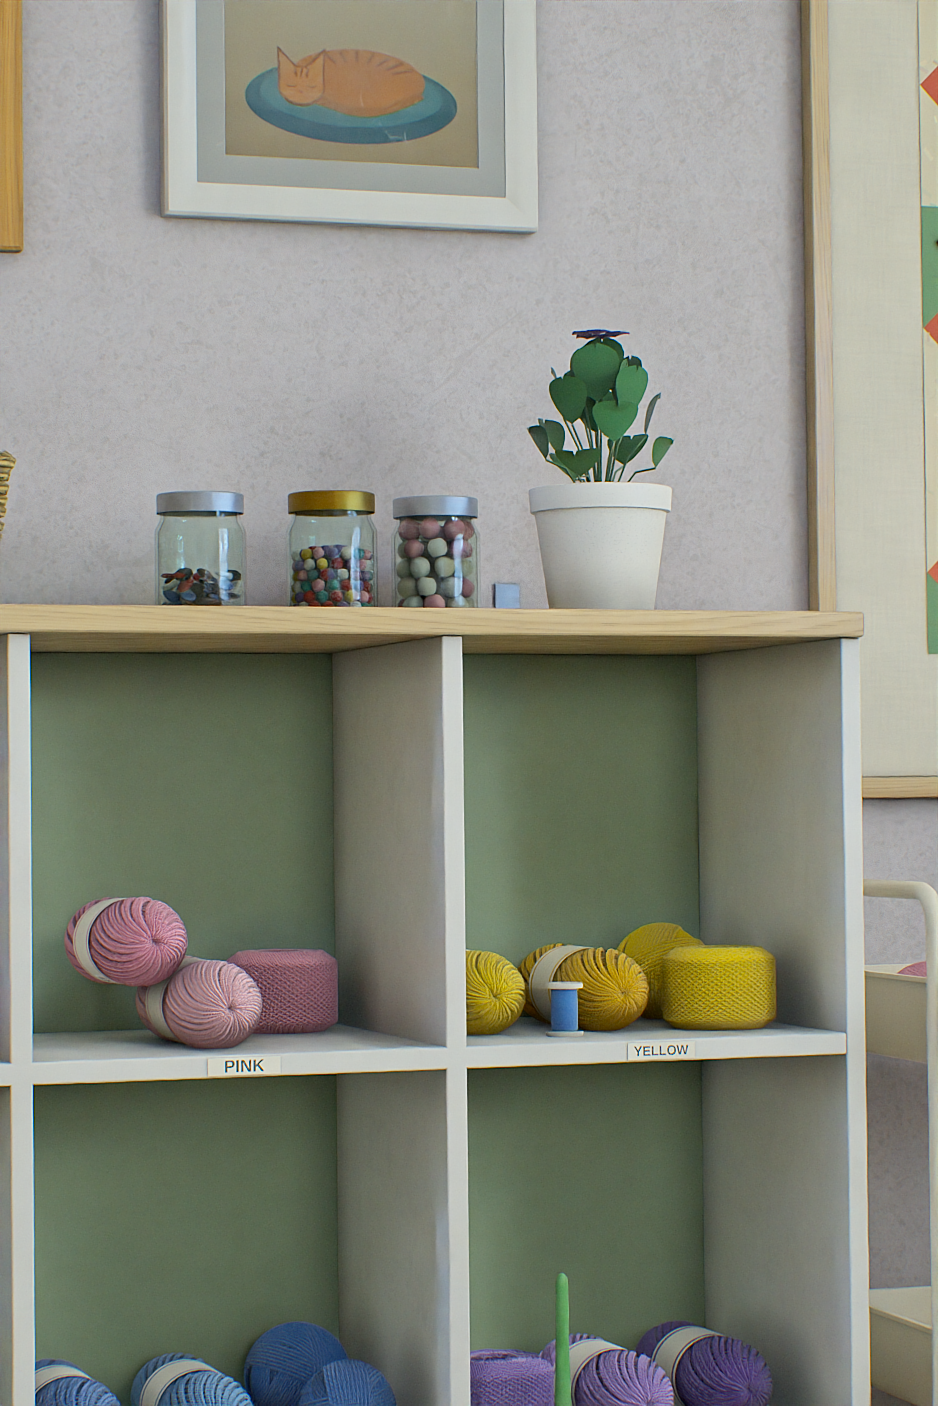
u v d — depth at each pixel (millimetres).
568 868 3071
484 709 3049
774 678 2944
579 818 3076
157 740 2950
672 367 3148
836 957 2821
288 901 2984
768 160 3187
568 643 2865
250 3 3014
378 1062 2668
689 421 3152
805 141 3189
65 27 2970
